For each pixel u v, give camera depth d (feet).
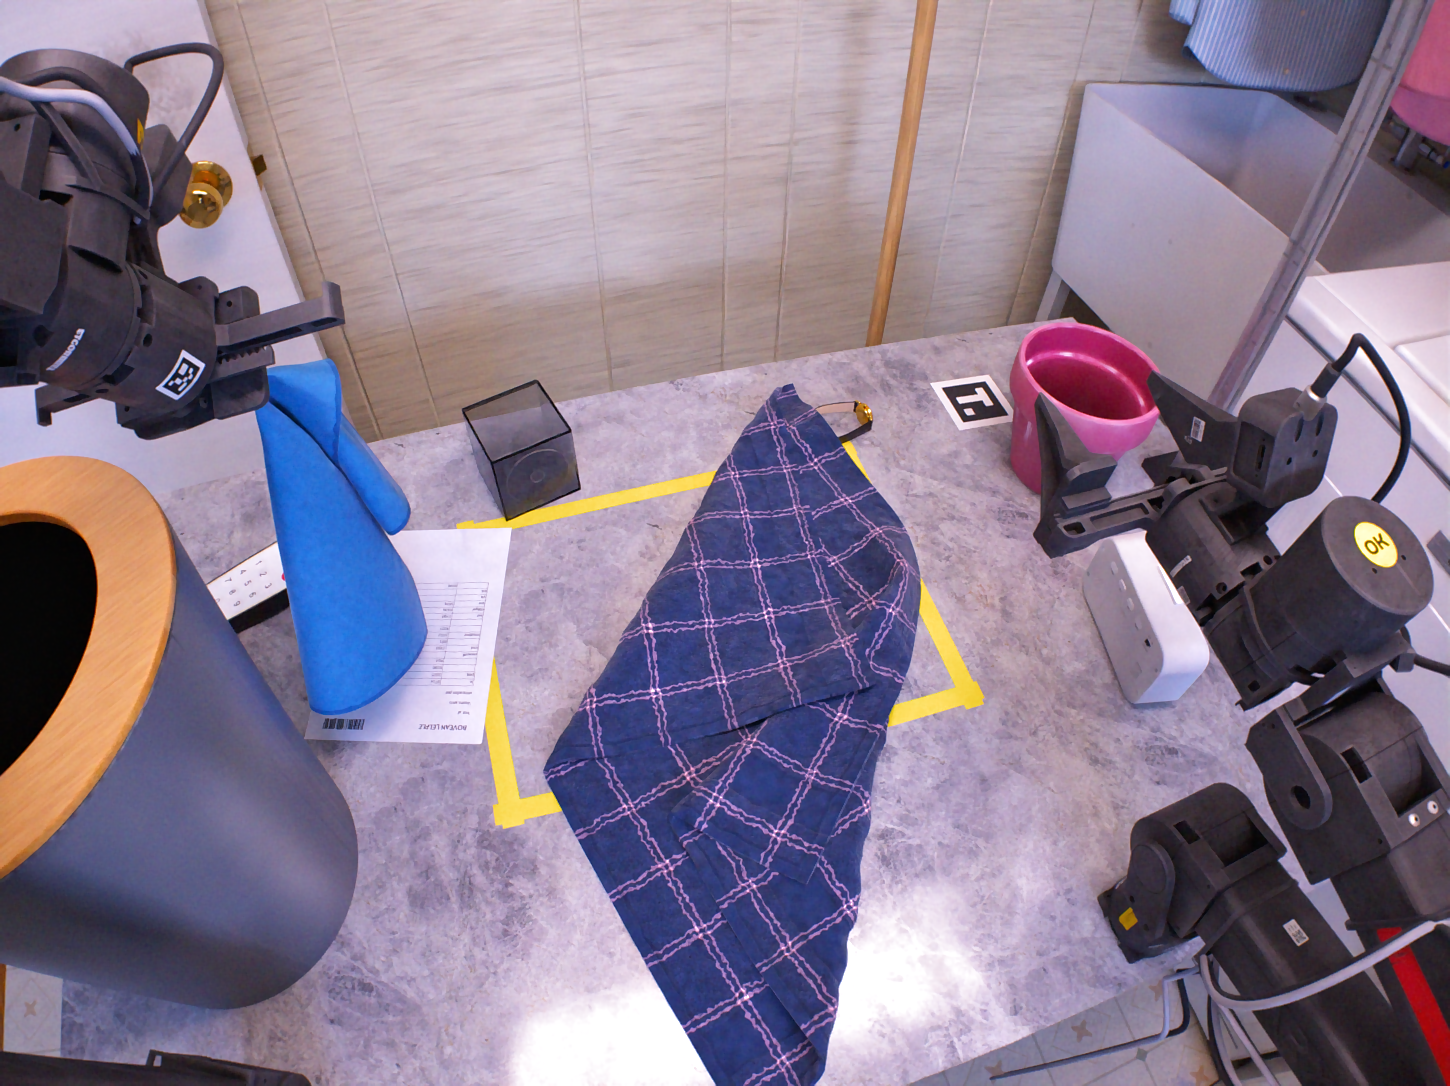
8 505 1.147
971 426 2.682
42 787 0.852
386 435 4.389
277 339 1.145
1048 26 3.601
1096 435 2.141
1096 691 2.066
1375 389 2.084
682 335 4.521
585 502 2.469
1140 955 1.606
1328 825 1.019
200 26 2.249
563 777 1.918
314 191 3.234
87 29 2.084
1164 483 1.378
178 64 2.309
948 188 4.248
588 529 2.406
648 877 1.772
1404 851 0.916
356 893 1.738
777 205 4.047
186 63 2.318
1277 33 3.316
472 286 3.874
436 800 1.889
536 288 4.002
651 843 1.822
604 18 3.073
